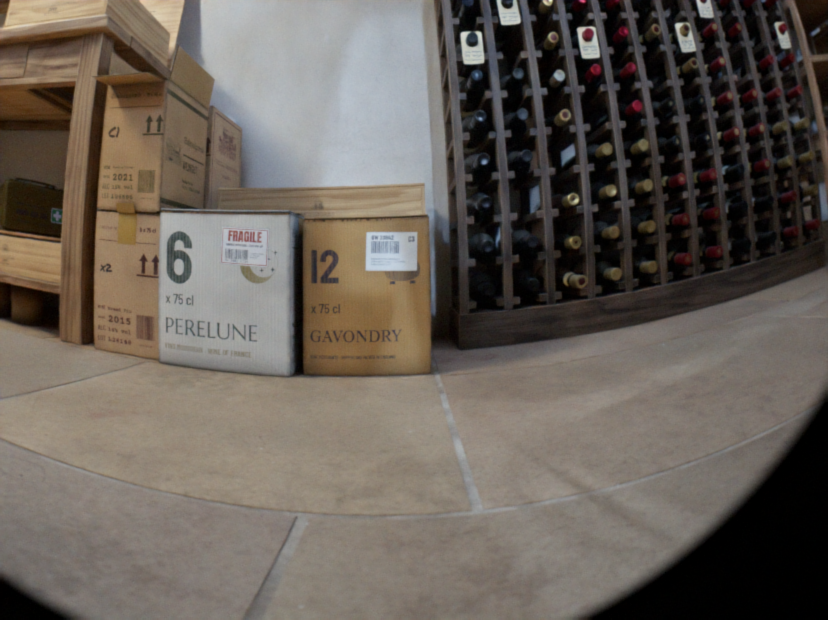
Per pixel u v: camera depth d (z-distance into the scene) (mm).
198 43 1817
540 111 1306
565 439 452
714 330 774
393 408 681
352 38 1741
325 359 935
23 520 238
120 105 1188
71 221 1116
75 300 1051
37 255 1168
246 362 930
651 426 415
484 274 1259
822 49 1392
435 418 614
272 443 527
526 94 1330
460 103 1384
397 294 962
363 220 1020
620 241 1182
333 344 944
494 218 1240
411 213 1189
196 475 408
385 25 1740
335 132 1645
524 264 1410
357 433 569
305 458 479
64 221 1118
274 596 208
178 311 985
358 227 1016
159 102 1170
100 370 810
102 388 690
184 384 797
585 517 265
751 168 1161
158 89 1182
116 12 1330
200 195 1315
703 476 257
